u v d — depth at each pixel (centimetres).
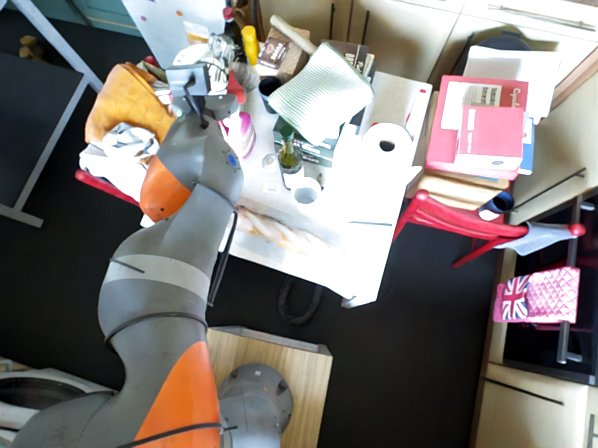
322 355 111.9
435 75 158.9
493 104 109.9
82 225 188.1
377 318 170.8
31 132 177.2
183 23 166.3
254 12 142.7
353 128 111.2
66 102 181.1
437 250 178.3
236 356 112.7
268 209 109.1
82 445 32.8
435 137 111.1
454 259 176.9
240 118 98.2
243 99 70.4
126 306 40.7
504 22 126.7
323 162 108.9
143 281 42.0
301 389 109.5
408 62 156.1
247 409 71.8
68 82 184.3
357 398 161.9
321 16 145.8
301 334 170.0
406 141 87.3
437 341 167.1
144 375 36.9
